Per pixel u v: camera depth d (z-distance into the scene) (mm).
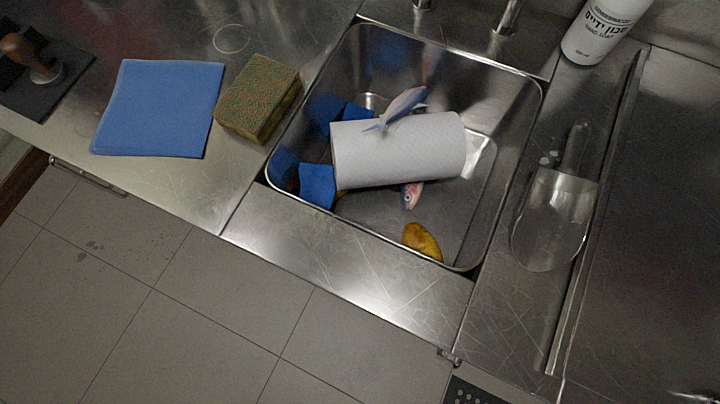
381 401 1211
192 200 505
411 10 610
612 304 425
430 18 603
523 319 440
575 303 422
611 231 454
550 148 516
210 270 1377
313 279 463
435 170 596
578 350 410
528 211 477
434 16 604
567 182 464
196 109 552
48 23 626
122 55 596
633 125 515
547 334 433
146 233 1435
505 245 471
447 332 437
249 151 529
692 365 401
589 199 451
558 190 490
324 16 612
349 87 723
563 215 472
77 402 1238
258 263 1380
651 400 391
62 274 1390
